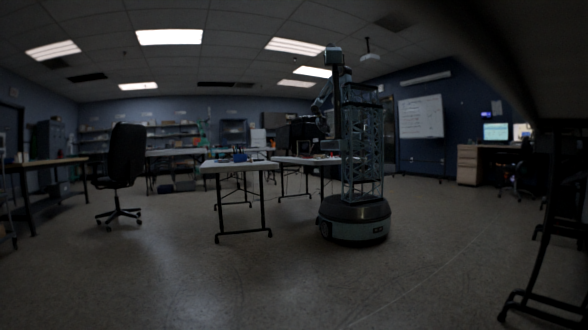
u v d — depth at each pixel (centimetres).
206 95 750.8
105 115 595.2
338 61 159.1
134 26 246.0
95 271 99.2
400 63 465.7
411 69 475.6
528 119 45.3
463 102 364.4
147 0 196.1
